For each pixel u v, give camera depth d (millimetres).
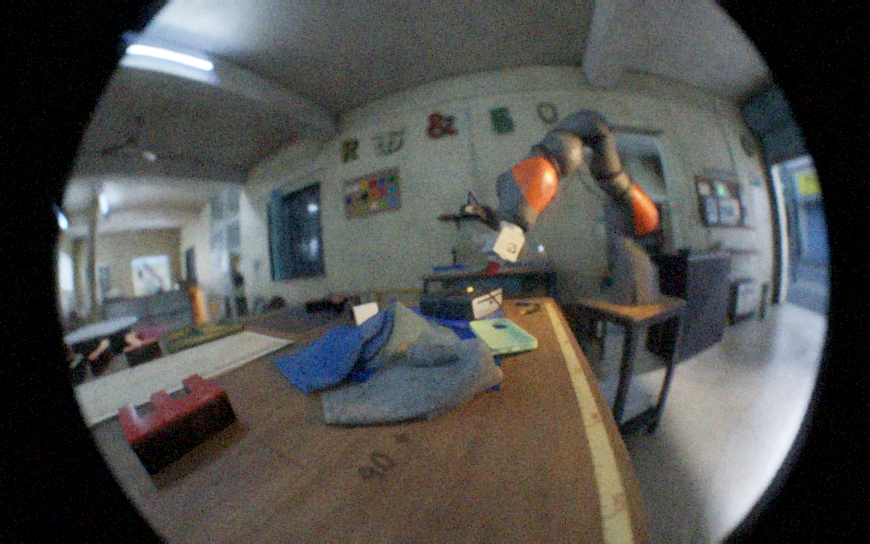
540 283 2325
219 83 1057
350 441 180
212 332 440
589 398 205
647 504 387
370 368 328
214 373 265
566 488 107
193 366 270
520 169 580
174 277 5309
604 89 1806
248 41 945
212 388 169
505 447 165
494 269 609
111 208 1498
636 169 4613
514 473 134
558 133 618
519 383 266
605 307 845
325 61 1675
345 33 1354
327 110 2594
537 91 2066
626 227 810
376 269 2837
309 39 1282
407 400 221
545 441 162
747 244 1349
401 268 2740
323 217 3009
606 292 4074
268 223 3434
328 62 1705
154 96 661
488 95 2230
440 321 566
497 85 2182
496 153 2302
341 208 2906
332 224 2972
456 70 2197
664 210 4486
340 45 1502
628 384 695
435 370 264
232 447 133
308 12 943
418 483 134
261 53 1186
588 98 1904
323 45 1429
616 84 1731
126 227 2765
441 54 1894
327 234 3012
